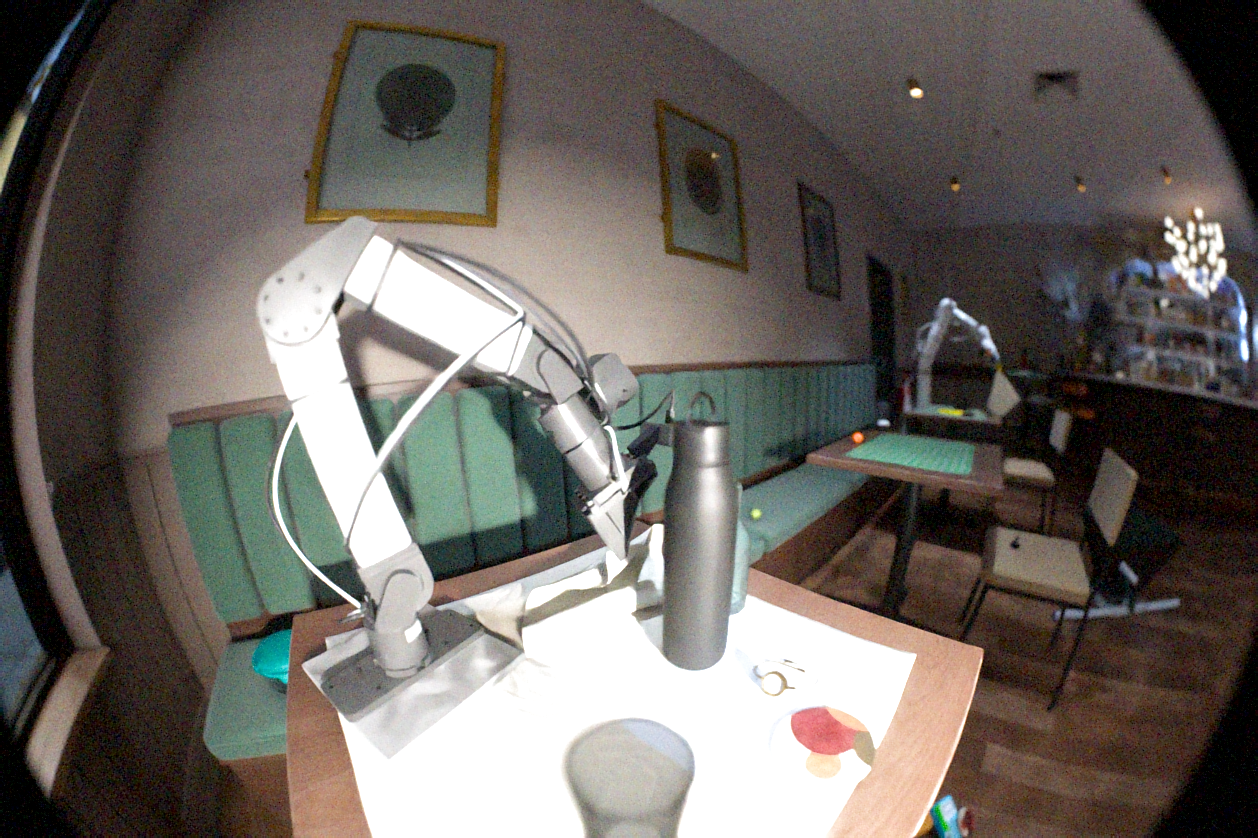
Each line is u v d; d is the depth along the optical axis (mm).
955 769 564
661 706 324
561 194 1326
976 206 3240
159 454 624
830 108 2254
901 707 260
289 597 757
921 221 4235
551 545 1318
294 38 605
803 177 2410
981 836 320
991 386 4105
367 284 284
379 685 306
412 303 318
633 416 1383
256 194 718
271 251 789
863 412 2886
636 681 362
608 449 455
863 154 2870
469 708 317
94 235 321
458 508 1041
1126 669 420
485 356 366
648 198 1570
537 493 1188
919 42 1207
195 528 597
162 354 616
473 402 1039
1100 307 2118
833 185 2757
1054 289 2747
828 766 219
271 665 511
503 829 190
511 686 353
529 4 1066
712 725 293
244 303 766
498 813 204
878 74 1673
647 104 1503
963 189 2948
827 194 2674
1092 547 955
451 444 1014
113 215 385
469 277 336
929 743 207
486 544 1101
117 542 465
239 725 400
